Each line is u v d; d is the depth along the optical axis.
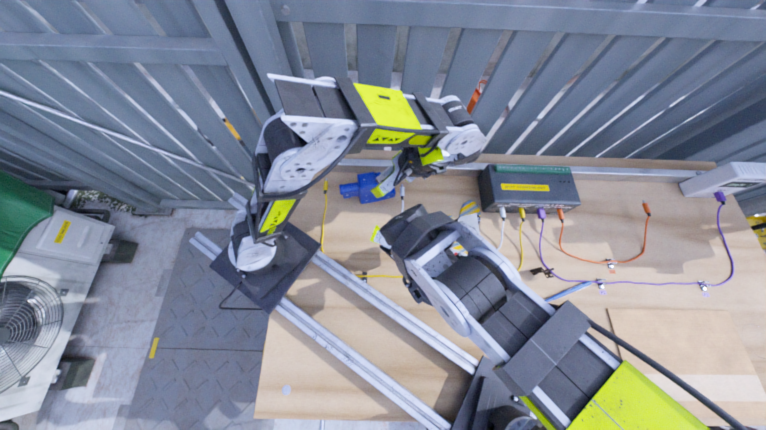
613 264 0.658
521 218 0.663
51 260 1.108
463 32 0.592
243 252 0.459
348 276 0.608
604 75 0.686
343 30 0.596
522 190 0.655
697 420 0.158
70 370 1.149
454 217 0.703
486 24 0.544
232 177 1.156
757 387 0.560
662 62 0.646
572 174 0.728
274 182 0.312
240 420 1.154
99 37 0.571
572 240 0.685
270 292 0.585
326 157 0.298
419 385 0.554
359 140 0.285
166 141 0.949
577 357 0.191
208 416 1.157
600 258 0.668
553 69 0.674
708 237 0.696
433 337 0.567
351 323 0.597
